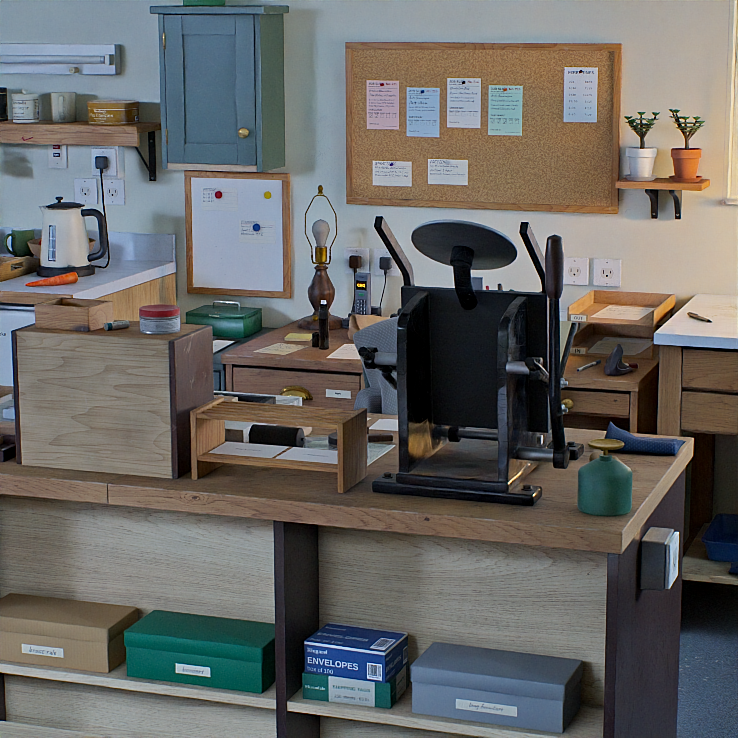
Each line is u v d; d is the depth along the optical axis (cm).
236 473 345.8
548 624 336.8
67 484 341.9
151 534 360.9
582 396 501.1
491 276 568.5
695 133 539.3
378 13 564.2
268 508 329.0
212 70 566.0
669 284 550.5
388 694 334.6
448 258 329.6
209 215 594.5
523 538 313.9
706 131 538.1
